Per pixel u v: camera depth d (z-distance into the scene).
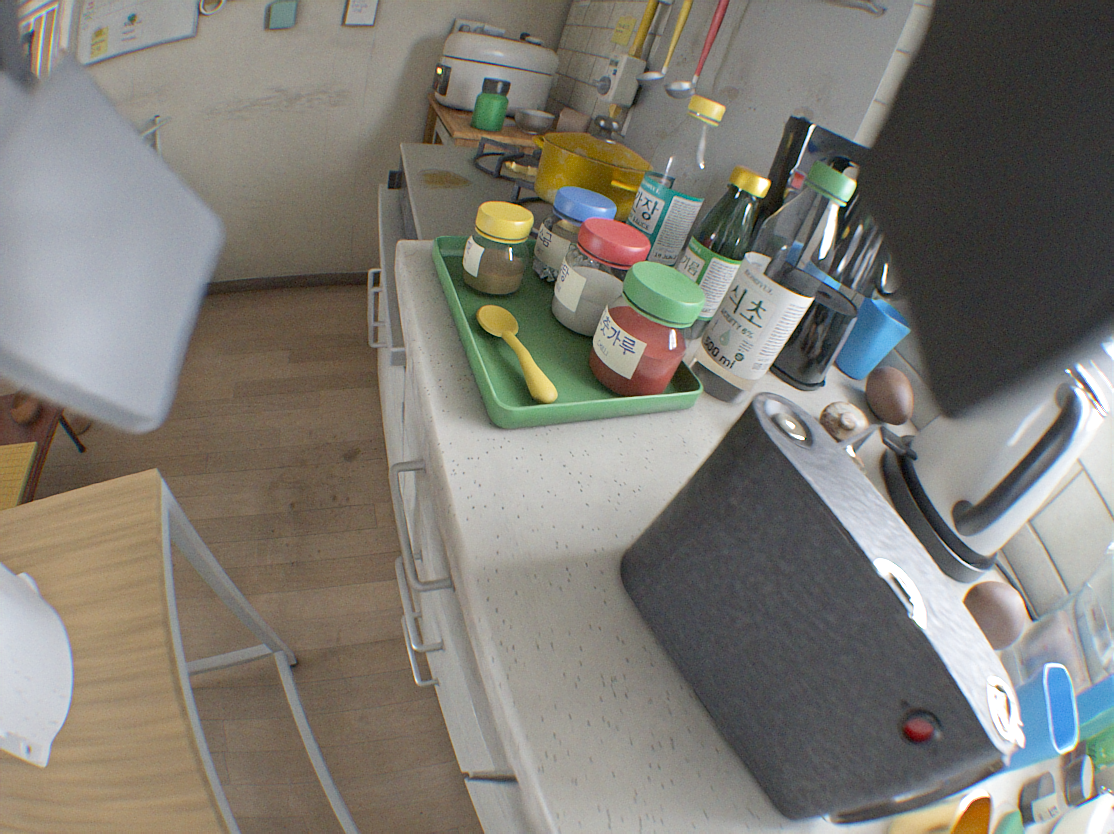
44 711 0.116
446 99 1.060
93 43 0.463
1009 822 0.120
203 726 0.599
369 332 0.809
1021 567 0.339
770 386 0.428
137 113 0.804
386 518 1.118
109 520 0.271
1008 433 0.258
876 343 0.466
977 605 0.249
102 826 0.094
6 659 0.094
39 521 0.223
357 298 1.715
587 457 0.294
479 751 0.403
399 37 1.097
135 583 0.251
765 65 0.603
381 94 1.238
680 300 0.286
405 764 0.723
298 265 1.599
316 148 1.287
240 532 0.943
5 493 0.453
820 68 0.509
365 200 1.526
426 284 0.382
